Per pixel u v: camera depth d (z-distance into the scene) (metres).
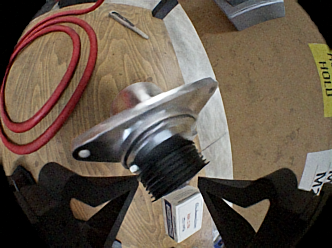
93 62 0.135
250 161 0.161
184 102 0.058
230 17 0.085
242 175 0.176
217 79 0.182
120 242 0.113
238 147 0.178
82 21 0.103
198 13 0.154
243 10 0.065
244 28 0.104
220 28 0.139
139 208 0.166
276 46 0.080
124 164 0.059
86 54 0.135
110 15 0.150
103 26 0.150
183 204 0.170
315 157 0.050
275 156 0.121
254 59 0.119
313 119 0.057
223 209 0.051
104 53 0.158
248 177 0.165
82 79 0.123
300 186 0.068
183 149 0.074
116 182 0.050
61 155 0.103
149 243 0.153
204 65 2.012
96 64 0.149
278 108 0.109
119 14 0.159
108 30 0.159
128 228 0.140
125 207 0.055
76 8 0.084
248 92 0.144
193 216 0.182
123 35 0.182
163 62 0.244
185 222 0.167
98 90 0.152
